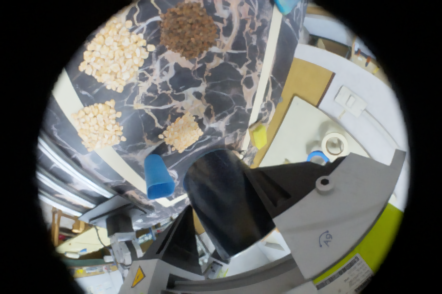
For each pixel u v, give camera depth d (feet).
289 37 0.436
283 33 0.396
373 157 0.523
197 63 0.442
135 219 1.027
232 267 5.618
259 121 1.200
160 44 0.257
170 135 0.717
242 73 0.637
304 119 1.257
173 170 1.041
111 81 0.240
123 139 0.497
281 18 0.267
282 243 3.369
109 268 3.013
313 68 0.753
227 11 0.209
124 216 0.807
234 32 0.344
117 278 3.177
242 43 0.426
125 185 0.742
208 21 0.233
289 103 1.387
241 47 0.451
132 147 0.585
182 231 0.225
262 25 0.324
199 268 0.176
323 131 1.071
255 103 0.986
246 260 5.951
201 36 0.294
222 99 0.753
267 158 2.402
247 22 0.294
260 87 0.838
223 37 0.357
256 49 0.494
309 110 1.118
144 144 0.638
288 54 0.607
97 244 1.613
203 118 0.800
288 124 1.551
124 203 0.766
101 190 0.516
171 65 0.379
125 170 0.654
